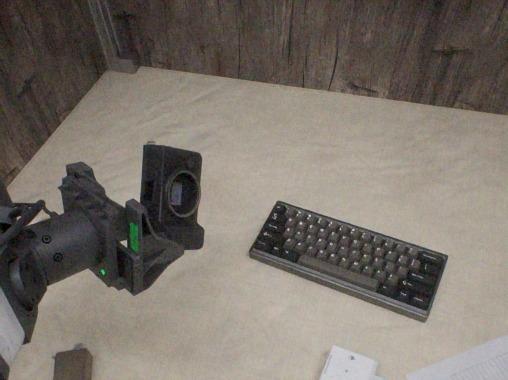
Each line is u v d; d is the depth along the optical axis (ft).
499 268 2.408
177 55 3.551
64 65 3.251
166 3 3.242
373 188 2.795
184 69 3.632
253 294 2.403
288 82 3.435
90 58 3.504
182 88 3.521
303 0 2.937
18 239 1.272
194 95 3.459
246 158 3.018
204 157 3.048
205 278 2.480
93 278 2.524
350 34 3.013
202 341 2.262
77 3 3.240
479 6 2.658
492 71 2.919
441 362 2.126
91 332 2.328
